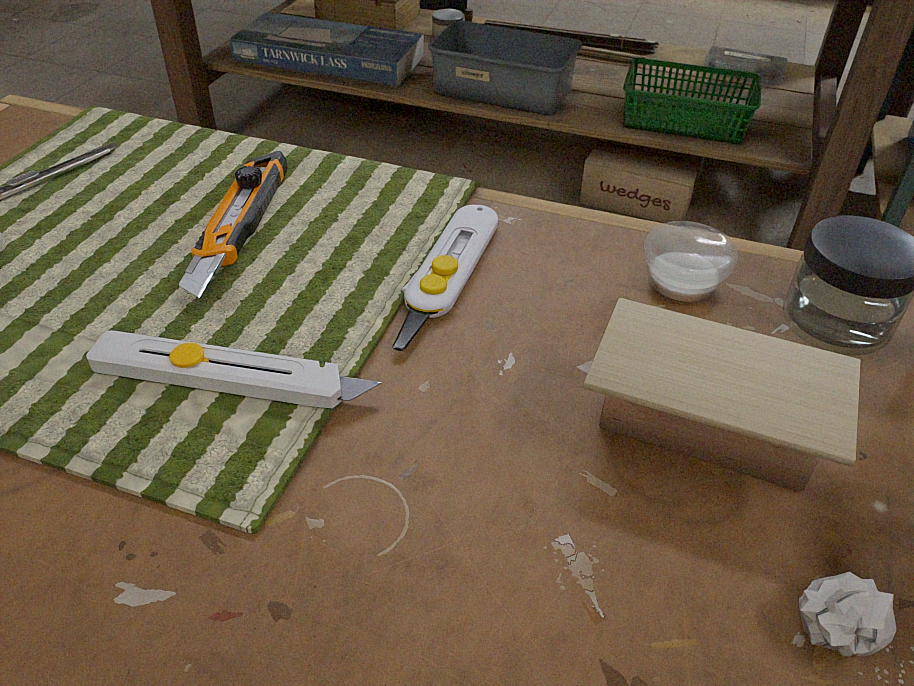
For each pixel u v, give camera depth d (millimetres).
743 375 411
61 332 497
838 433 383
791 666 348
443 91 1971
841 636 338
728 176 2141
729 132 1802
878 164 1880
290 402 452
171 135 684
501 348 498
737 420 388
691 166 1939
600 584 377
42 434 435
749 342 430
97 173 638
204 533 394
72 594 369
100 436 434
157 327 501
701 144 1815
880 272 460
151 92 2467
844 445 377
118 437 434
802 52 2773
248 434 437
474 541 393
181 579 375
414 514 404
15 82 2506
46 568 379
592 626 361
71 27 2845
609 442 442
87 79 2529
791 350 426
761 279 554
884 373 486
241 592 371
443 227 589
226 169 646
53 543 389
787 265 567
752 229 1955
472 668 345
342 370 475
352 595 370
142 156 659
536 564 384
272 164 625
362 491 415
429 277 527
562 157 2204
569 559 386
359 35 2082
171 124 699
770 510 409
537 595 372
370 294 529
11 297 521
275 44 2030
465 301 532
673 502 412
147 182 629
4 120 711
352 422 450
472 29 2032
